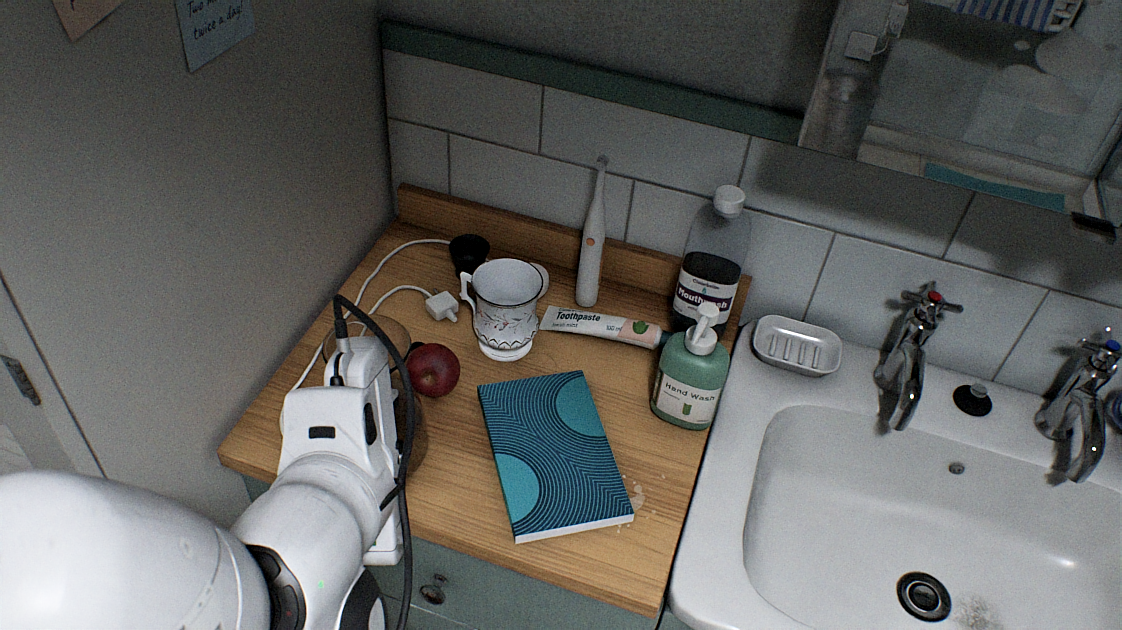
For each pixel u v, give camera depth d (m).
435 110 1.103
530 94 1.040
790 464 1.105
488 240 1.202
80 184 0.662
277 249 0.978
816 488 1.111
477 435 0.980
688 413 0.982
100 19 0.630
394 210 1.264
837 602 1.011
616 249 1.136
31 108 0.596
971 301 1.024
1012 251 0.962
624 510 0.905
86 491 0.321
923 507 1.090
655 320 1.128
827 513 1.094
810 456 1.099
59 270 0.666
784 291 1.109
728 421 1.017
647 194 1.080
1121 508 0.988
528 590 0.944
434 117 1.111
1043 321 1.008
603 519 0.896
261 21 0.827
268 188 0.925
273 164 0.921
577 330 1.091
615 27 0.958
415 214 1.215
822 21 0.877
